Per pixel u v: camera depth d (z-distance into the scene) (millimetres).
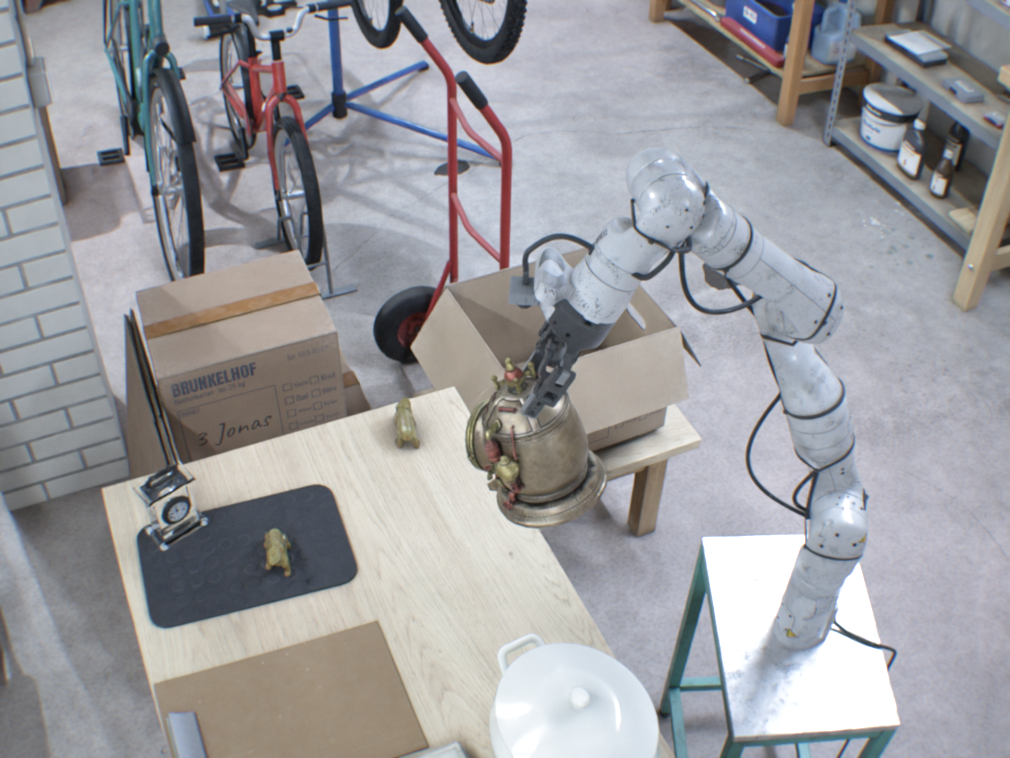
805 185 3983
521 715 1347
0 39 1970
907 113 3847
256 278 2466
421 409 1940
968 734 2320
